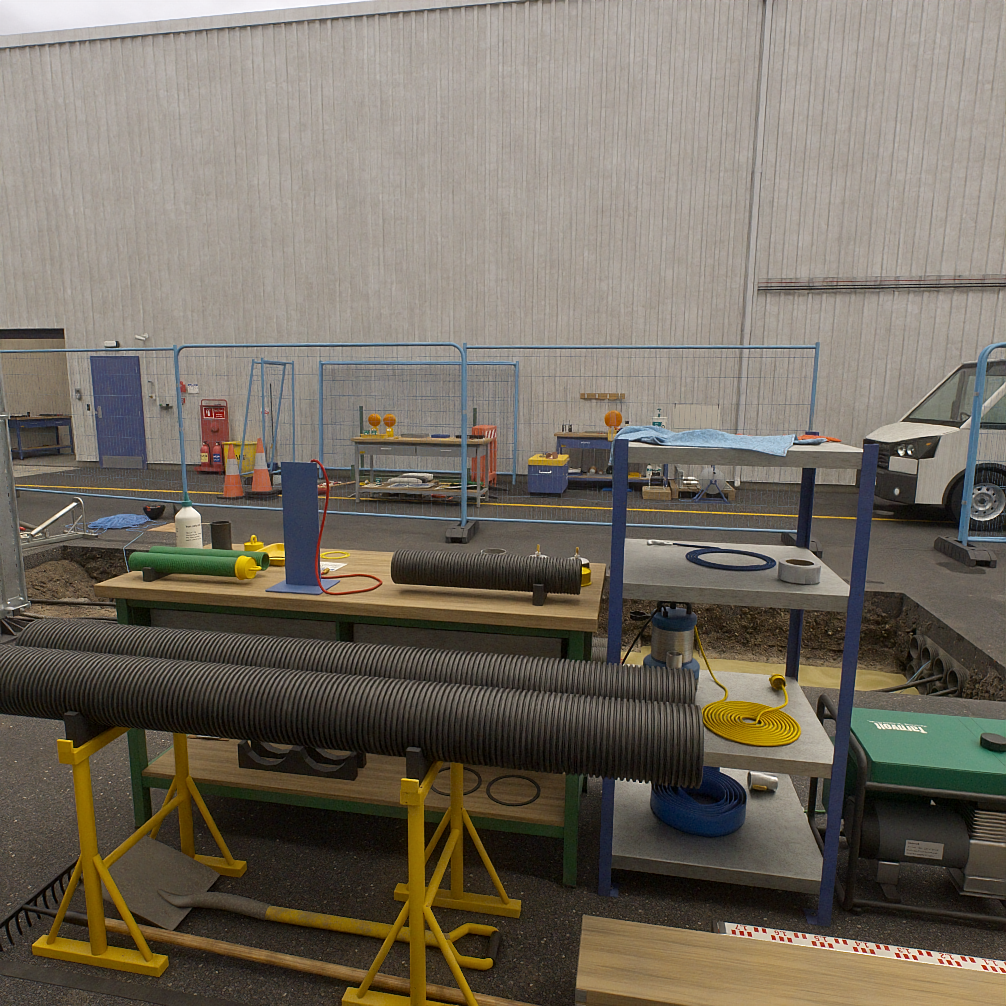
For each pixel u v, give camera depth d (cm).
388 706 159.0
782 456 176.8
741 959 163.1
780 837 216.1
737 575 202.2
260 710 163.2
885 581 570.4
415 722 156.7
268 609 216.5
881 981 157.4
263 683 166.6
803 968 160.7
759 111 1009.5
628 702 156.8
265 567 234.1
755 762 194.7
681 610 239.2
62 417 1554.4
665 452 185.2
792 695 234.2
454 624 206.0
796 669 247.7
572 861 211.3
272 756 244.5
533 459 995.2
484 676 175.6
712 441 197.4
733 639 561.2
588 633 253.5
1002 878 200.7
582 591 219.7
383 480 1154.9
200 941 182.5
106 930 186.9
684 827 217.6
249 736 165.5
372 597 210.9
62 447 1563.3
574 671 174.8
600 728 149.9
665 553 229.2
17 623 430.1
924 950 177.5
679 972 159.2
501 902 202.4
